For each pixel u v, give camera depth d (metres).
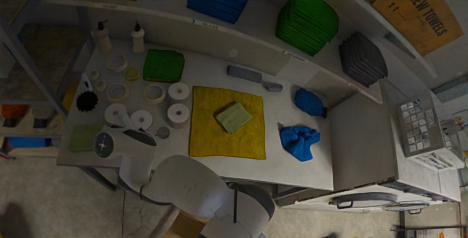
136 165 0.483
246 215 0.418
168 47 0.819
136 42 0.664
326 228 2.424
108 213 1.278
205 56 0.932
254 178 1.043
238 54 0.965
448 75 0.987
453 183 1.613
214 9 0.481
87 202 1.187
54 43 0.440
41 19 0.362
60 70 0.480
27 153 0.824
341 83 1.236
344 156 1.347
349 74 0.836
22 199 0.859
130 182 0.482
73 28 0.480
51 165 1.014
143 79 0.752
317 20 0.552
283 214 2.132
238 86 1.031
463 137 1.799
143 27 0.654
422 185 1.163
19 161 0.839
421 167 1.186
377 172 1.118
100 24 0.493
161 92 0.807
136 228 1.394
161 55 0.767
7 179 0.776
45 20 0.377
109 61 0.642
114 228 1.297
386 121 1.056
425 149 0.951
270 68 1.100
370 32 0.794
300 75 1.170
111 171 1.306
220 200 0.389
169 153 0.826
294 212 2.205
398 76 1.099
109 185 1.163
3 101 0.347
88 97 0.577
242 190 0.433
